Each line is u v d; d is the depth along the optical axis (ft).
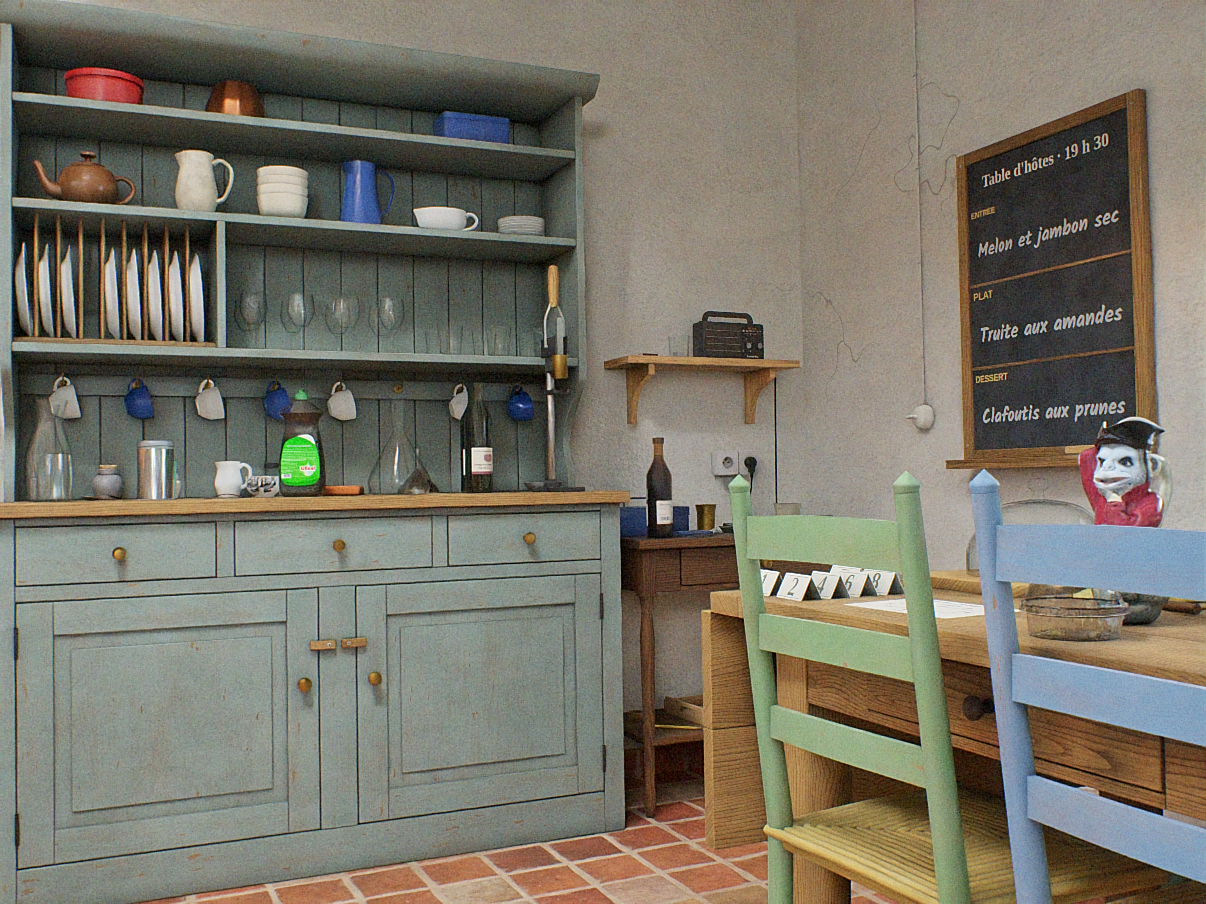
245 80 10.283
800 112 13.098
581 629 10.104
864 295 12.015
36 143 9.818
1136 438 4.693
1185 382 8.467
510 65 10.445
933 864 4.826
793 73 13.155
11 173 8.897
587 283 12.013
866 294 11.984
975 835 5.170
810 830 5.331
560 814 9.971
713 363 11.861
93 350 9.103
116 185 9.483
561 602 10.035
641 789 11.532
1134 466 4.695
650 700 10.566
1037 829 4.066
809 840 5.226
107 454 9.969
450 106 11.103
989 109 10.321
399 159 10.779
